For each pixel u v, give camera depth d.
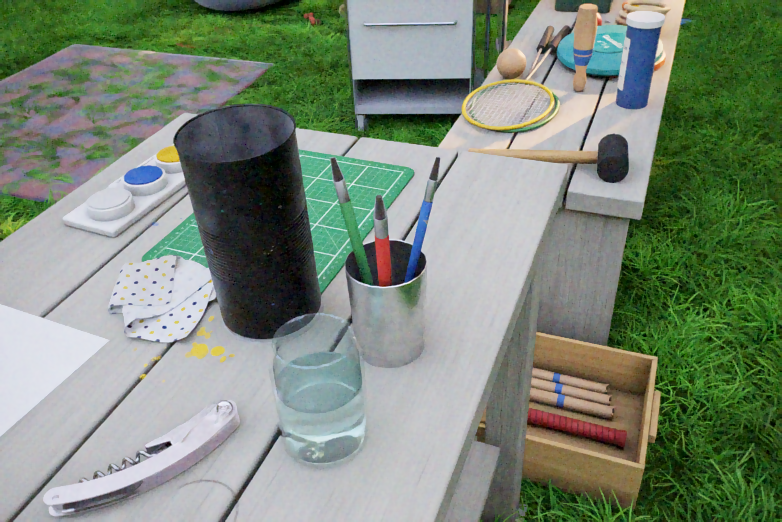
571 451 1.324
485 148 1.581
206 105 2.942
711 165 2.348
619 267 1.505
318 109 2.839
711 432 1.489
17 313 0.744
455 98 2.631
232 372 0.662
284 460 0.578
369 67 2.512
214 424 0.588
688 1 3.664
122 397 0.647
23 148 2.692
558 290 1.590
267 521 0.534
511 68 1.842
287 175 0.605
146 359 0.681
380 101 2.637
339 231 0.839
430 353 0.671
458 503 1.121
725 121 2.565
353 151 1.007
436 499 0.543
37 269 0.807
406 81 2.779
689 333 1.702
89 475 0.575
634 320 1.733
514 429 1.171
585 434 1.465
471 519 1.098
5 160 2.608
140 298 0.744
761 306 1.776
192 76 3.213
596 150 1.552
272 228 0.617
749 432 1.481
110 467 0.565
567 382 1.581
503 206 0.874
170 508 0.547
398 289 0.602
